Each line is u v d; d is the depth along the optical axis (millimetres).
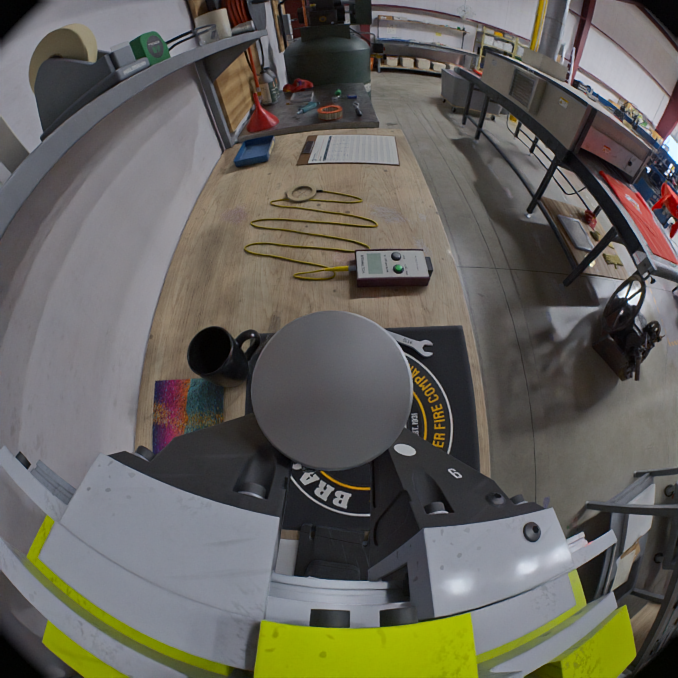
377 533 67
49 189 193
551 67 902
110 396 385
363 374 64
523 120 1320
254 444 66
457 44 3095
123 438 401
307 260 558
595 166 972
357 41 939
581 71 2220
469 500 54
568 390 1235
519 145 2375
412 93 3069
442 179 1976
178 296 549
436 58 3633
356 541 340
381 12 2581
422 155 2144
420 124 2473
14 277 163
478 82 1752
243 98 853
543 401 1233
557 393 1239
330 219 604
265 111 822
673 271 627
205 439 61
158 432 429
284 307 517
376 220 595
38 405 207
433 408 427
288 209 629
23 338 189
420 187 643
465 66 3661
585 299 1464
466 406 423
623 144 713
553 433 1153
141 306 499
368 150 726
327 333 67
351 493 383
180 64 170
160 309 540
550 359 1323
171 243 604
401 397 62
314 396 63
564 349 1337
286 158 738
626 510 575
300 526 364
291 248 575
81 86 82
